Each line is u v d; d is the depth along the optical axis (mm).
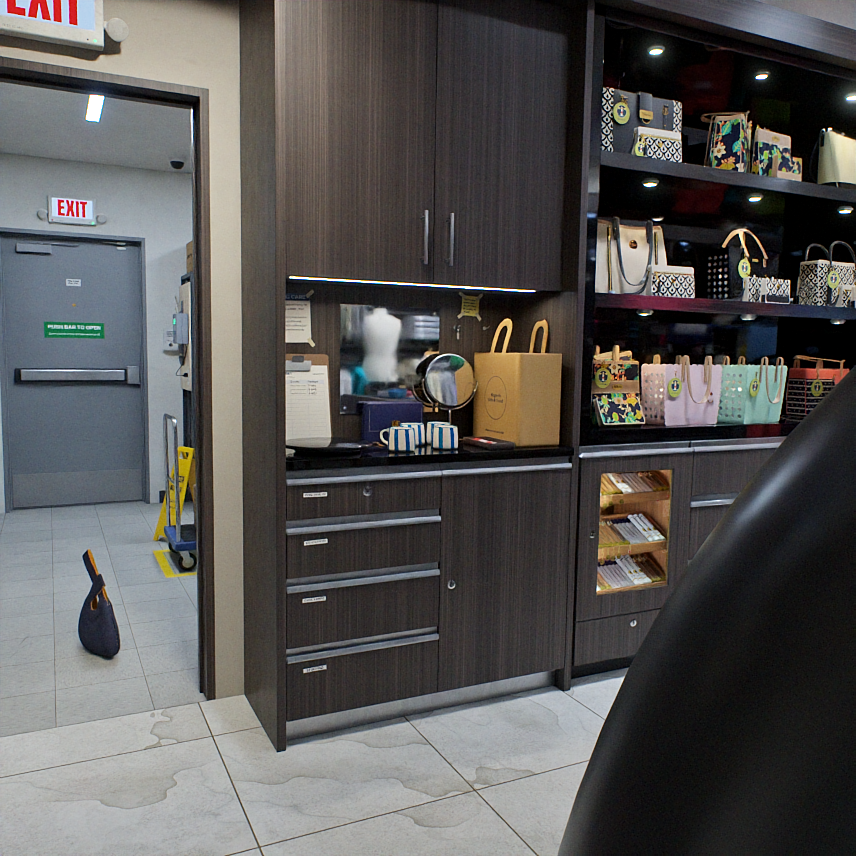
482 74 2568
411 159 2487
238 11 2563
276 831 1997
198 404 2693
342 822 2040
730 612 56
